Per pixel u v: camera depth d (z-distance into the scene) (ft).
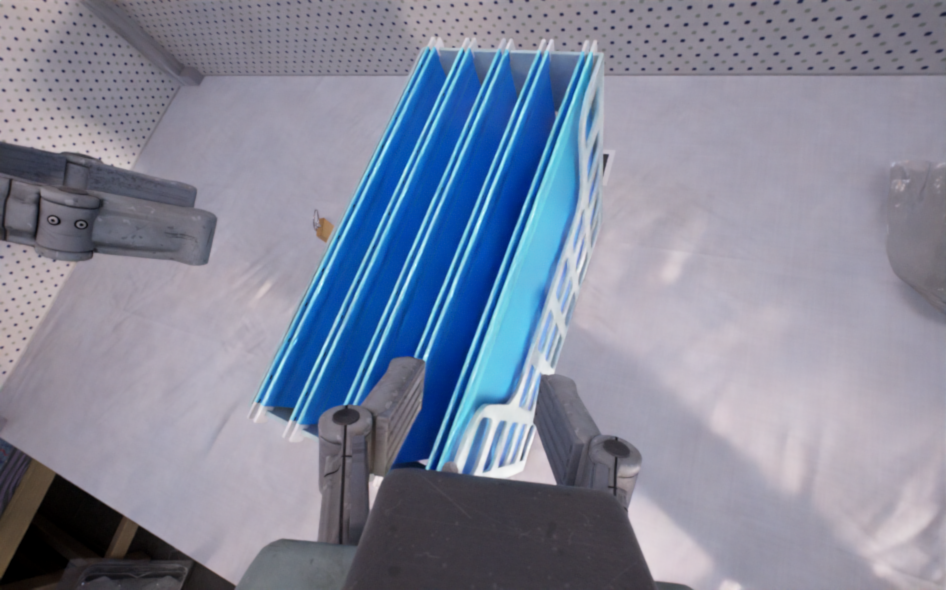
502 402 1.004
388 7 1.858
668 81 1.764
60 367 2.251
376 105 2.236
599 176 1.297
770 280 1.388
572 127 0.936
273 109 2.485
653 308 1.466
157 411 1.953
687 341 1.398
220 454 1.774
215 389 1.899
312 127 2.326
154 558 4.293
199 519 1.697
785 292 1.363
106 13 2.357
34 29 2.172
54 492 4.975
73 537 4.673
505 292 0.774
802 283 1.358
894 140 1.426
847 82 1.541
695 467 1.271
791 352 1.301
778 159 1.518
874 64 1.483
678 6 1.490
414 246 0.865
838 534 1.126
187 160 2.559
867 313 1.279
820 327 1.302
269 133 2.418
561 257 1.105
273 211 2.187
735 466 1.243
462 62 1.009
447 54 1.082
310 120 2.352
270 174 2.293
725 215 1.504
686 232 1.524
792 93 1.588
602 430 1.380
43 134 2.279
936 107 1.423
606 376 1.434
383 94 2.250
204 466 1.776
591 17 1.625
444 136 1.024
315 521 1.555
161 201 0.681
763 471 1.220
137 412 1.986
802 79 1.595
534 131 1.015
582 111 0.902
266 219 2.181
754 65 1.617
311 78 2.481
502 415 0.921
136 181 0.652
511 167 0.931
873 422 1.186
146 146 2.742
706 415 1.309
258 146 2.406
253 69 2.596
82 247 0.469
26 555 4.263
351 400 0.797
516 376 1.071
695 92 1.709
